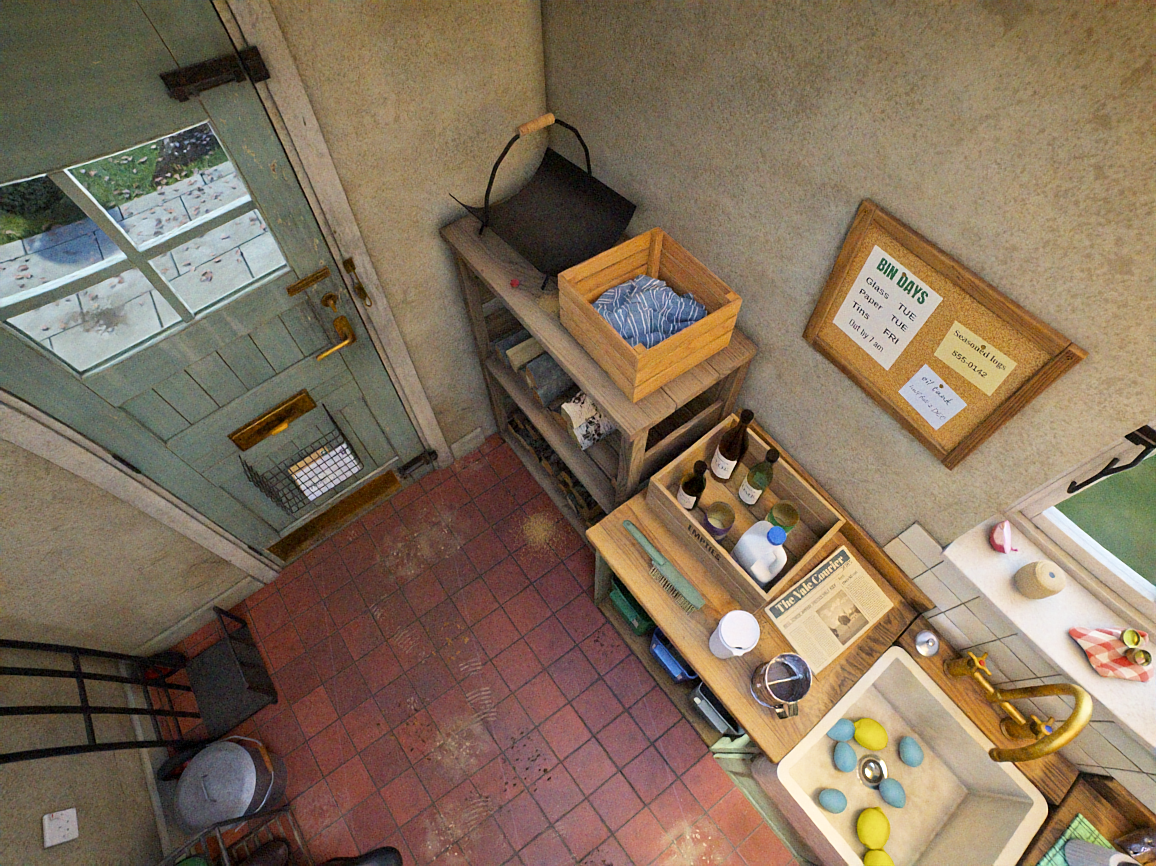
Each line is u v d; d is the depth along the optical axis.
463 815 1.847
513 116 1.477
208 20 0.918
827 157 0.901
